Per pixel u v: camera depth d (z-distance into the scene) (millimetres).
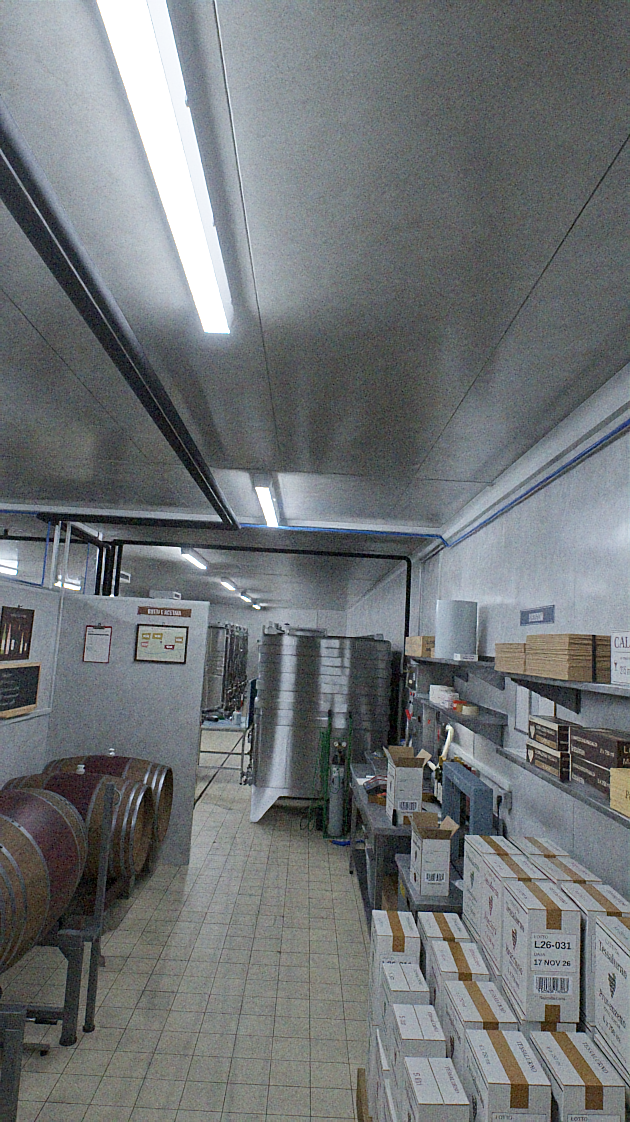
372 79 1267
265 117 1375
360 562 8587
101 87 1319
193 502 5368
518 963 2084
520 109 1317
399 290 2018
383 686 7191
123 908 4582
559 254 1789
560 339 2270
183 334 2394
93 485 4948
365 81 1272
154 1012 3328
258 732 7110
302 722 7104
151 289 2092
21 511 5706
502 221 1666
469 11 1118
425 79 1260
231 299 2038
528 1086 1693
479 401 2874
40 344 2541
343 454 3787
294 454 3843
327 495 4849
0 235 1842
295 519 5858
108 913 4232
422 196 1591
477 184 1539
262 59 1236
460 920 2729
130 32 1097
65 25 1185
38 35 1208
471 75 1245
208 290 1912
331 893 5087
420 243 1777
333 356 2508
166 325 2331
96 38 1209
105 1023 3207
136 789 4479
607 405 2645
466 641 4393
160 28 1110
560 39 1159
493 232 1712
